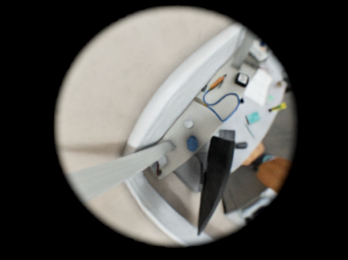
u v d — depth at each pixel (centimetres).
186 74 12.8
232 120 40.1
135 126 18.7
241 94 21.7
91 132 8.4
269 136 60.3
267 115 25.8
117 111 11.6
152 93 15.7
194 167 48.7
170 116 20.2
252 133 31.8
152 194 23.4
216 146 22.1
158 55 8.9
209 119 28.3
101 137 11.2
